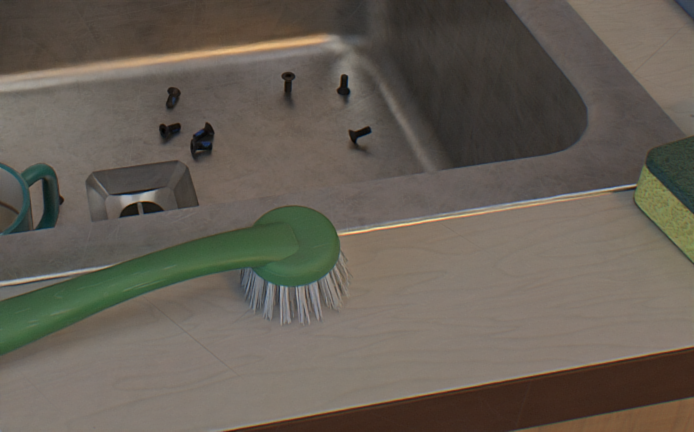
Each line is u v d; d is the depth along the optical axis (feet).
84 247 1.732
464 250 1.726
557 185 1.832
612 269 1.687
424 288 1.661
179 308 1.637
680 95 2.046
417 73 2.864
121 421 1.474
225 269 1.557
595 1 2.320
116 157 2.773
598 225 1.767
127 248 1.728
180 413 1.483
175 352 1.569
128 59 3.041
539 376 1.525
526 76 2.276
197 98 2.965
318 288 1.665
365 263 1.706
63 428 1.467
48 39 2.981
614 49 2.173
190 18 3.034
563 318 1.609
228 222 1.773
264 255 1.563
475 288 1.660
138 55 3.048
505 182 1.841
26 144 2.819
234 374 1.535
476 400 1.522
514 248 1.727
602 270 1.686
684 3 2.264
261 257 1.562
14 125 2.882
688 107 2.016
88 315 1.536
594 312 1.617
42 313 1.522
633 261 1.700
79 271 1.695
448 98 2.678
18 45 2.973
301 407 1.488
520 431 1.762
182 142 2.817
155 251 1.575
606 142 1.922
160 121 2.887
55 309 1.523
